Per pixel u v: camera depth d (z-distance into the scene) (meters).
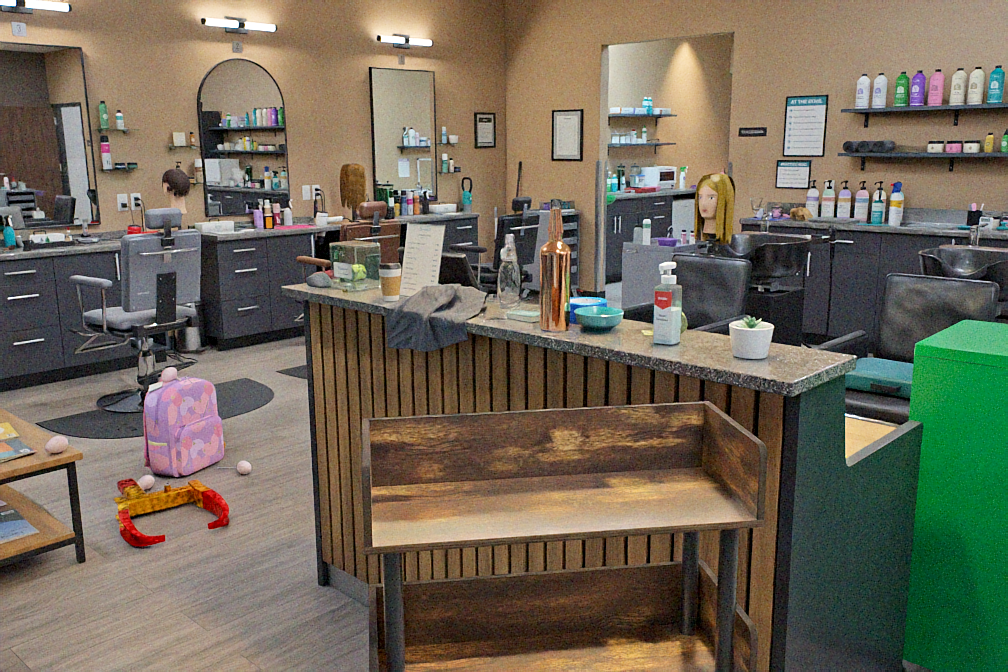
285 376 5.895
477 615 1.583
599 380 2.114
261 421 4.954
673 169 10.508
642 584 1.617
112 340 5.959
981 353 2.268
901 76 6.145
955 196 6.154
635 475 1.549
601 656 1.543
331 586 3.113
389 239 6.154
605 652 1.554
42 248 5.676
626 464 1.565
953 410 2.334
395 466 1.505
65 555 3.380
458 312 2.390
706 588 1.590
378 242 6.098
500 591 1.580
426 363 2.549
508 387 2.340
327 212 7.090
